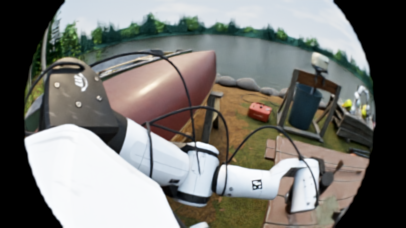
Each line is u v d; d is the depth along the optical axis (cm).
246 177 26.6
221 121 226.2
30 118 63.9
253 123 221.7
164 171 22.0
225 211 108.3
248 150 172.9
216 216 104.5
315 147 72.3
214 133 202.0
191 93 107.8
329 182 17.7
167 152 23.2
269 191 23.7
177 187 25.4
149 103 75.5
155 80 92.6
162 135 80.6
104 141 14.3
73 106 10.0
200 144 29.4
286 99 183.1
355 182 34.3
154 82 90.2
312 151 69.9
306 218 36.1
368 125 110.0
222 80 358.8
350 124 148.0
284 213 42.1
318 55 133.5
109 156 6.3
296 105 197.4
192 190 25.1
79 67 12.9
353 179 38.4
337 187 42.2
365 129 118.4
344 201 29.8
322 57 128.8
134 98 72.8
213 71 175.2
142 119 69.0
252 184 25.4
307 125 195.7
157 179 21.8
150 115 73.1
